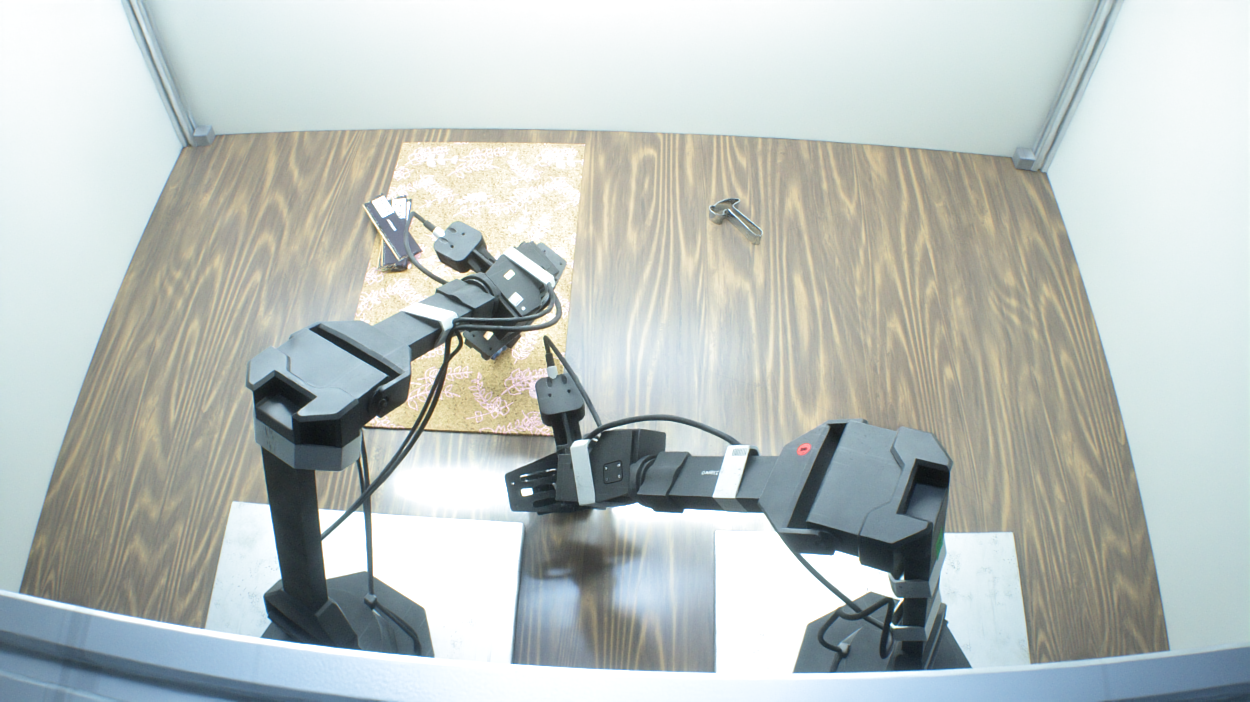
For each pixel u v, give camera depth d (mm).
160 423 1102
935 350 1181
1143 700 155
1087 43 1153
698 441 1102
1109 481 1068
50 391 1049
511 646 940
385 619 943
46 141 996
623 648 956
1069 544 1021
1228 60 843
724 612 964
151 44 1205
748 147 1392
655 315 1207
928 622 705
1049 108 1302
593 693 159
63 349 1080
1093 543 1020
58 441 1069
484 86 1336
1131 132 1092
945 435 1108
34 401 1010
